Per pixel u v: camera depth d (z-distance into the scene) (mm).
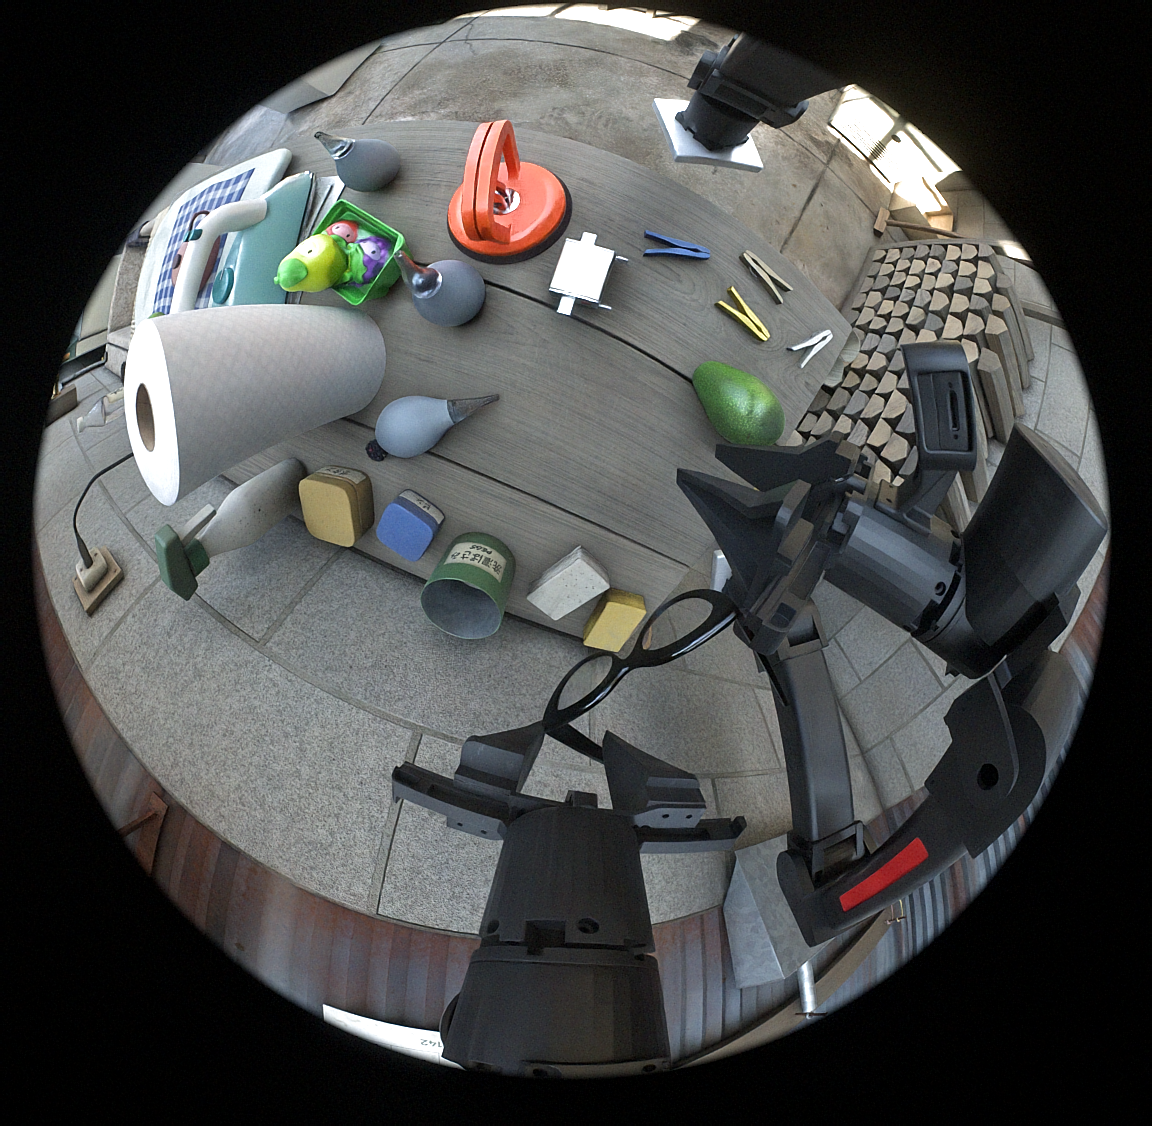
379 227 148
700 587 811
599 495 334
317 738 190
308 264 120
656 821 100
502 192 145
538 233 178
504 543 371
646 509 341
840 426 677
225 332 77
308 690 218
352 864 119
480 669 346
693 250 189
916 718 394
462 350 252
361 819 157
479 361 259
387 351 247
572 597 373
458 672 329
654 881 197
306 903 64
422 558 387
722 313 224
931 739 320
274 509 267
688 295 218
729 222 168
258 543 291
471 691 318
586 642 419
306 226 138
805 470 150
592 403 281
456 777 110
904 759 365
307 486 275
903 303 400
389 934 79
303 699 208
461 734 272
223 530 196
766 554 108
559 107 342
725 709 467
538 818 88
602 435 298
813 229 533
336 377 190
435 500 341
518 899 51
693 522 348
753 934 110
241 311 88
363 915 84
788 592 97
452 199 153
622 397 277
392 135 93
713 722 431
